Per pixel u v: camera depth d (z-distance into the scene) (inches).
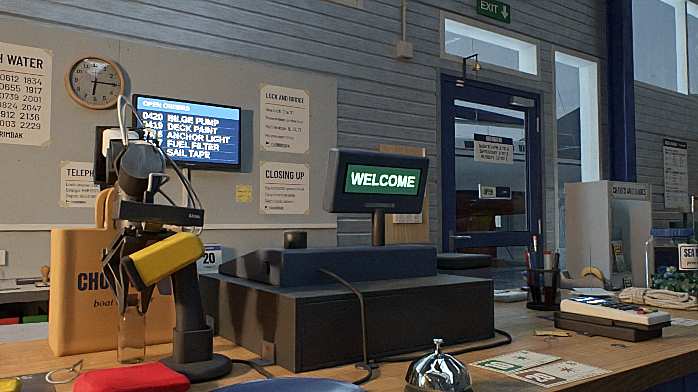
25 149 87.15
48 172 88.87
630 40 185.68
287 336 29.32
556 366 29.83
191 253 27.79
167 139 96.77
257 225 108.66
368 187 38.10
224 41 108.05
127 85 96.48
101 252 33.82
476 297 36.63
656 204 203.74
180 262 27.53
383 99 130.66
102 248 33.86
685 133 219.46
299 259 33.87
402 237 131.35
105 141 40.74
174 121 97.61
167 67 100.65
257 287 33.31
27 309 83.28
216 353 30.41
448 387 23.11
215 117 102.04
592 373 28.43
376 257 37.32
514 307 50.97
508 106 157.45
